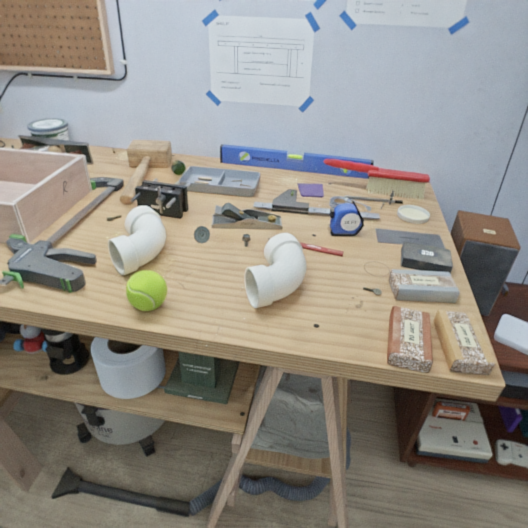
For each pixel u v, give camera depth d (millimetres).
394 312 678
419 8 961
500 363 1004
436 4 950
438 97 1069
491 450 1343
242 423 896
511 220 1225
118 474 1323
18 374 975
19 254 762
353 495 1299
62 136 1236
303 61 1077
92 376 981
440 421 1358
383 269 823
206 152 1276
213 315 695
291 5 1007
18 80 1242
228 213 914
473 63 1008
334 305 728
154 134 1271
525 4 917
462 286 788
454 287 739
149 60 1144
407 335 635
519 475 1274
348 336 667
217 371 946
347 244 894
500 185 1121
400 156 1177
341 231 913
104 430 1285
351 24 1007
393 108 1105
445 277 764
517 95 1030
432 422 1354
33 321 700
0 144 1312
